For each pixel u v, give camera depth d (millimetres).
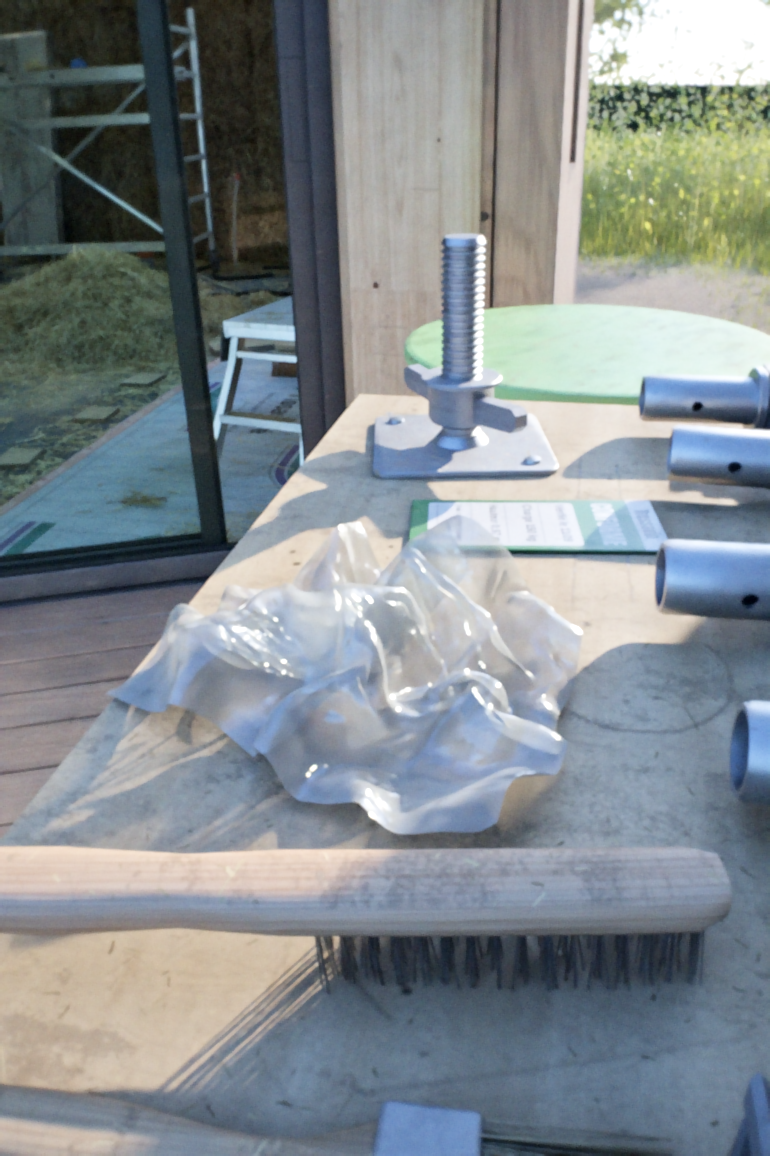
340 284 1985
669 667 467
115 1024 289
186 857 299
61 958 313
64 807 382
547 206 1757
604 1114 259
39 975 306
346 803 382
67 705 1802
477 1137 240
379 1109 262
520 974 304
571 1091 266
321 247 1944
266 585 557
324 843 361
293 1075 273
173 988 301
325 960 311
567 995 296
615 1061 274
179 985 302
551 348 1376
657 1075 269
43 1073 274
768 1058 272
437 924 280
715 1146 249
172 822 373
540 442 763
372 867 292
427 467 716
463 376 729
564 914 278
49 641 2019
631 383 1198
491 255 1794
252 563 584
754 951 308
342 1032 286
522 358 1325
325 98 1807
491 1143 240
